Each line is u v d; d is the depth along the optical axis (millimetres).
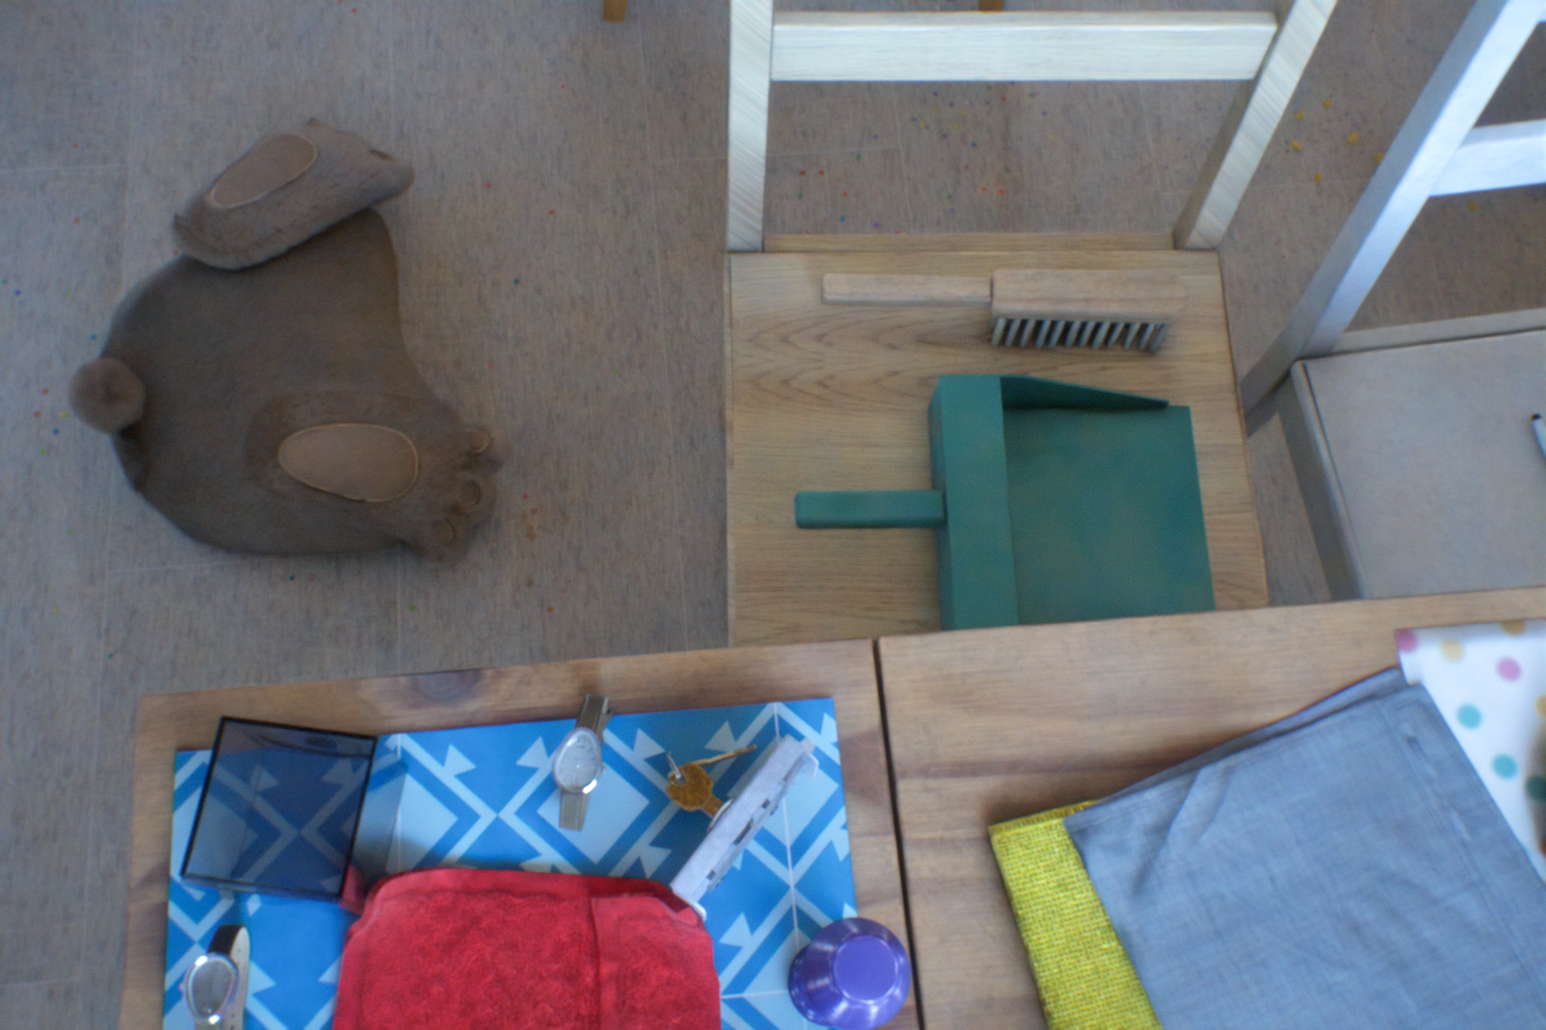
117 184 1760
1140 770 808
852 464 1181
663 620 1604
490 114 1811
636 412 1685
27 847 1502
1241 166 1172
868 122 1825
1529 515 1186
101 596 1592
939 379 1141
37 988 1458
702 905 773
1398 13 1904
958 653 826
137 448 1560
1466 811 804
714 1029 744
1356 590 1171
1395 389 1219
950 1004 764
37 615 1583
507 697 810
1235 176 1183
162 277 1629
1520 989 772
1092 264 1249
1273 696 824
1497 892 789
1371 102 1858
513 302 1727
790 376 1205
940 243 1274
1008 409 1199
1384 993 766
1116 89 1853
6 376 1673
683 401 1692
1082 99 1847
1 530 1613
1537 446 1206
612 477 1658
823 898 776
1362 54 1882
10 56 1813
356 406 1497
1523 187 1824
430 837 780
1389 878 789
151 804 785
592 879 770
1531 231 1803
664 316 1727
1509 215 1810
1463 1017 766
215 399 1543
